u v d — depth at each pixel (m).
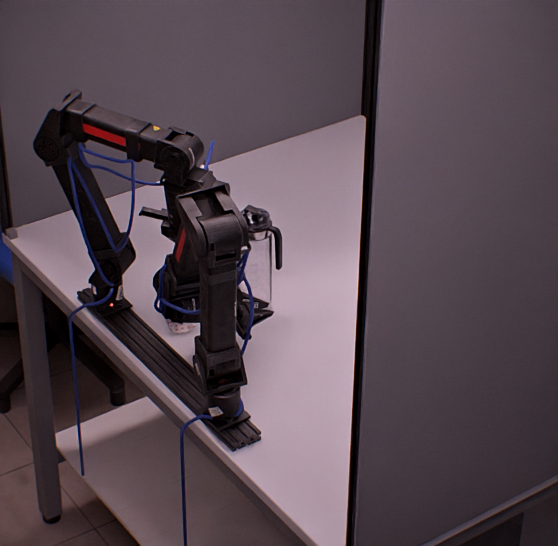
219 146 3.372
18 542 3.506
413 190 1.939
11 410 3.918
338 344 2.806
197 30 3.178
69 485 3.675
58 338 4.034
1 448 3.789
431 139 1.912
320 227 3.157
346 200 3.252
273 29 3.301
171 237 2.736
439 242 2.022
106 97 3.120
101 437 3.471
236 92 3.325
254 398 2.666
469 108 1.927
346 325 2.858
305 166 3.377
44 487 3.483
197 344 2.530
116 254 2.752
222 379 2.561
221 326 2.475
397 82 1.826
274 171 3.356
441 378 2.174
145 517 3.246
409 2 1.773
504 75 1.937
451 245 2.040
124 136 2.610
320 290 2.957
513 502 2.471
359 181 3.322
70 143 2.688
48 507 3.523
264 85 3.364
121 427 3.503
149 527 3.220
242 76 3.313
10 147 3.037
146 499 3.295
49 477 3.478
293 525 2.406
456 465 2.307
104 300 2.821
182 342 2.805
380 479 2.205
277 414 2.628
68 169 2.664
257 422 2.609
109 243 2.760
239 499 3.298
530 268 2.174
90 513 3.591
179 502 3.288
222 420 2.562
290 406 2.648
